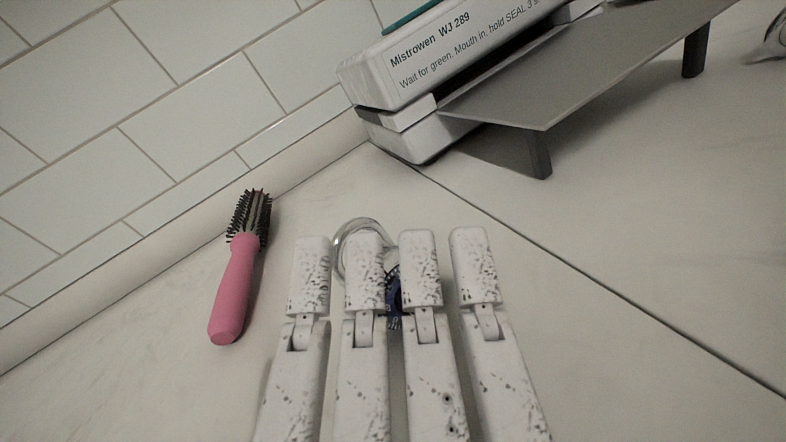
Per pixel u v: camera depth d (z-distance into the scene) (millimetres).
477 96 238
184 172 424
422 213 238
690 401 88
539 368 114
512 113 182
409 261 98
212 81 390
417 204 253
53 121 354
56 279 426
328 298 98
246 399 174
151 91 373
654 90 217
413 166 319
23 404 326
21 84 332
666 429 86
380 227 138
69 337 436
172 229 444
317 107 447
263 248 342
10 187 366
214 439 162
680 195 142
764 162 134
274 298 246
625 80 247
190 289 352
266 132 438
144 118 382
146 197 421
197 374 216
